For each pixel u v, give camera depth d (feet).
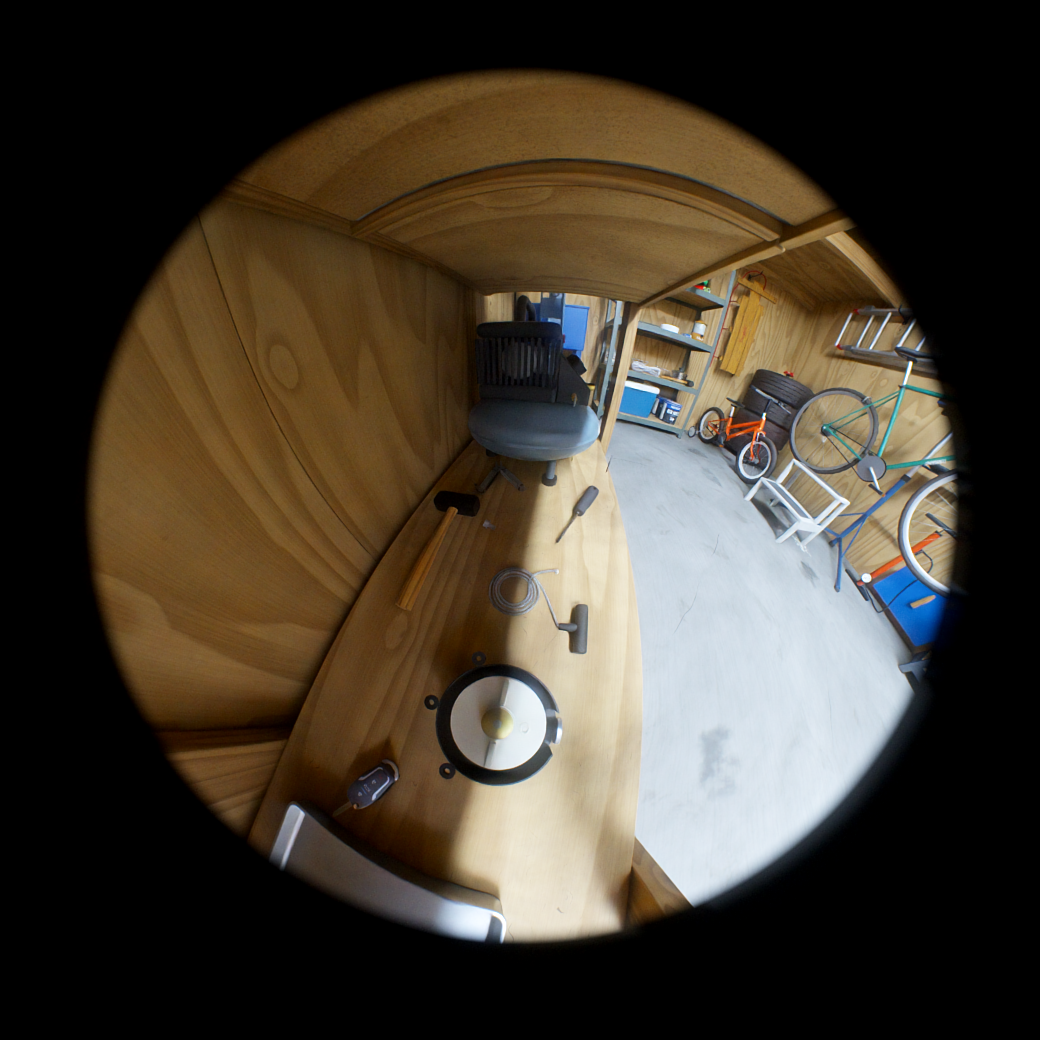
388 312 0.834
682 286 0.621
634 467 3.472
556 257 0.707
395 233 0.354
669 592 1.681
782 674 0.737
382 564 1.127
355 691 0.566
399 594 0.926
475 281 1.106
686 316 3.428
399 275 0.749
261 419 0.404
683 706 0.886
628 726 0.526
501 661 0.786
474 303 1.583
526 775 0.369
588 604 1.003
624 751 0.444
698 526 2.363
